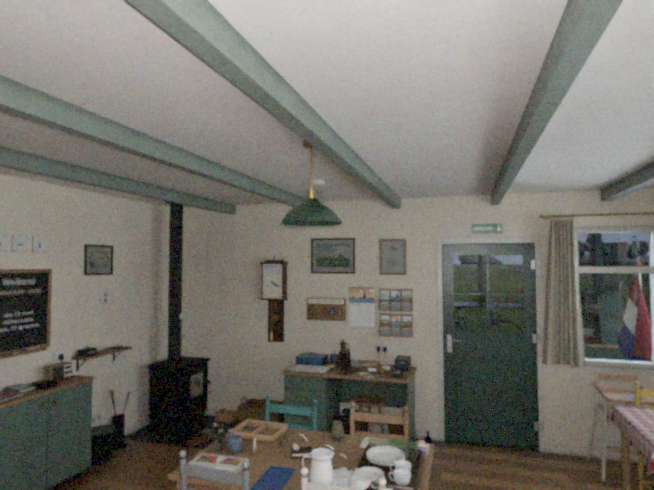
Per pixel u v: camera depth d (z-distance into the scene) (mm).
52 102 1888
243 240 5423
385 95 1888
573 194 4407
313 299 5117
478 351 4600
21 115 1806
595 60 1562
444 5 1228
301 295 5180
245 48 1406
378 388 4810
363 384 4858
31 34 1383
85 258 4306
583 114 2130
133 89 1821
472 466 4084
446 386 4676
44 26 1336
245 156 2965
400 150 2809
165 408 4833
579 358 4237
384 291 4882
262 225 5359
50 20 1303
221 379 5432
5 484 3192
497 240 4586
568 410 4341
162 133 2439
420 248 4812
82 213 4301
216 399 5440
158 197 4082
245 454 2579
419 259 4810
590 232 4368
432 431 4694
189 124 2281
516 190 4360
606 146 2715
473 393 4599
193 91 1843
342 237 5067
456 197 4726
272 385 5238
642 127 2335
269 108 1726
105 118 2168
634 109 2061
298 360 4834
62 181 3869
